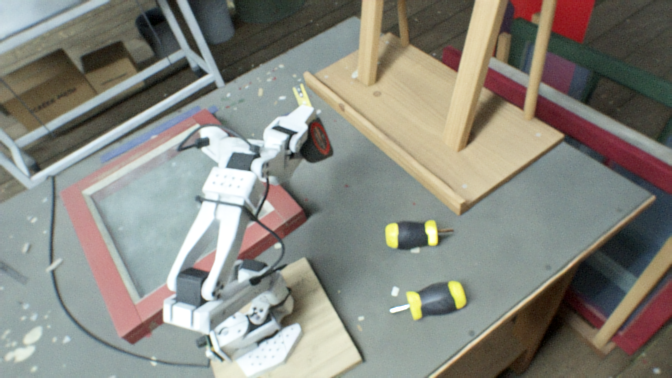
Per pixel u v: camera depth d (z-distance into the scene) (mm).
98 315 716
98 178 872
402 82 918
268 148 513
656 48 2132
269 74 1051
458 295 590
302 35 2766
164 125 997
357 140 861
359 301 651
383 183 782
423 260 674
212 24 2768
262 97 1000
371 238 715
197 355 643
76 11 1763
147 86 2714
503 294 620
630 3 2382
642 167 1006
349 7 2876
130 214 844
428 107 857
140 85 2716
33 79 2479
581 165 732
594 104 1979
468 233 690
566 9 1535
